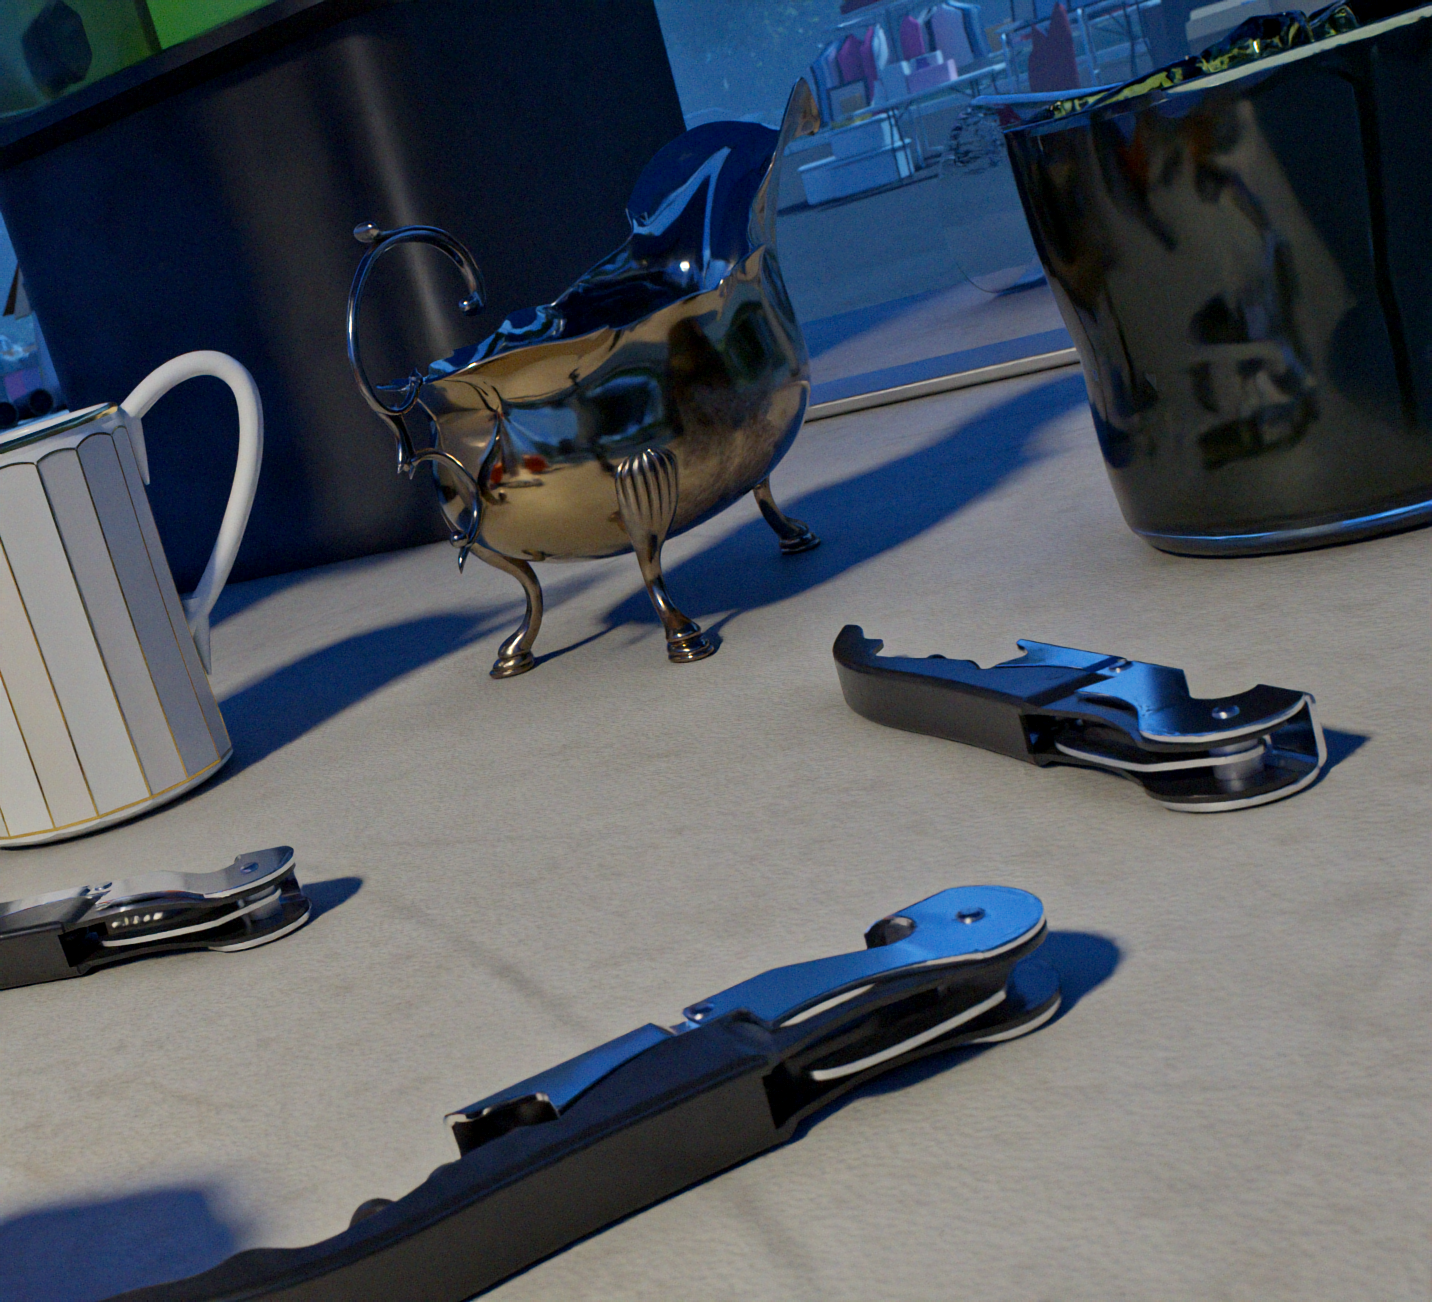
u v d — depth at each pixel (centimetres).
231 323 74.2
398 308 69.4
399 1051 27.5
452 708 46.0
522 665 47.1
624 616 49.5
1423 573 33.0
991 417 59.5
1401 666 29.3
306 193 69.9
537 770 38.8
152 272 75.5
